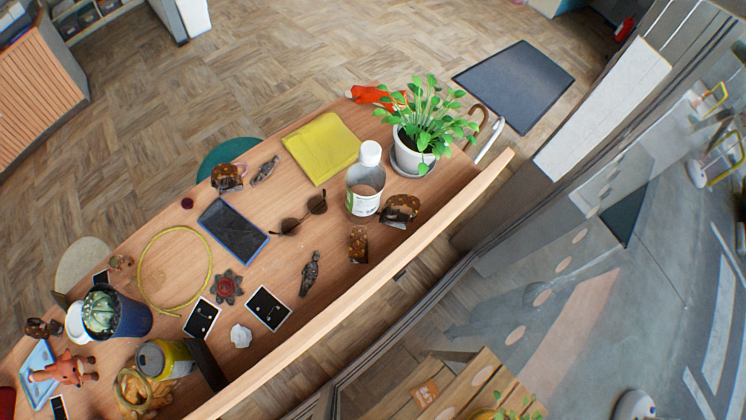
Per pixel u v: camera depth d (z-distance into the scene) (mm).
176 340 407
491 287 1471
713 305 1525
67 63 1474
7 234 1213
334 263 542
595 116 561
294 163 624
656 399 1194
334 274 533
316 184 600
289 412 1118
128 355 415
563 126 653
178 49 2095
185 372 384
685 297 1536
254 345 464
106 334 335
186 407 397
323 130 648
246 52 2093
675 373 1269
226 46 2122
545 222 1675
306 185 604
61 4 1734
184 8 1878
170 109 1786
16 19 865
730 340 1375
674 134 2485
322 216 579
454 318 1387
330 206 589
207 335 458
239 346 446
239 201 574
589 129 594
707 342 1371
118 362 405
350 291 415
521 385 713
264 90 1910
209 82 1919
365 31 2328
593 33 3252
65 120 1655
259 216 565
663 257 1671
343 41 2230
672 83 370
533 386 1253
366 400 1190
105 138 1640
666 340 1378
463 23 2604
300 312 498
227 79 1941
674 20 296
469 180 649
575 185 745
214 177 495
